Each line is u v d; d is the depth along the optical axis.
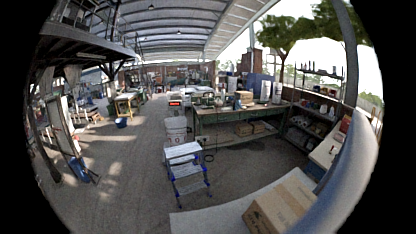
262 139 2.399
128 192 1.040
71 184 0.584
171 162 1.193
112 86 3.419
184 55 15.804
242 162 1.761
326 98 1.360
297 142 1.872
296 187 0.292
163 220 0.783
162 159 1.684
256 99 2.559
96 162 1.351
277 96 2.169
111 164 1.445
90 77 6.807
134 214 0.753
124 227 0.520
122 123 2.753
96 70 6.818
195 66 12.684
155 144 2.239
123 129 2.732
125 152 1.848
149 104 5.219
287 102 2.303
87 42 0.914
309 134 1.843
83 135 2.033
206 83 8.889
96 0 0.620
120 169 1.404
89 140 1.911
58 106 0.501
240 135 2.178
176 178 0.978
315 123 1.686
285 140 2.241
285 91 2.596
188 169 1.107
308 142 1.590
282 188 0.315
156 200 1.039
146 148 2.075
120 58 3.308
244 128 2.148
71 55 1.021
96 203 0.626
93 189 0.809
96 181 0.969
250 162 1.739
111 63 3.167
